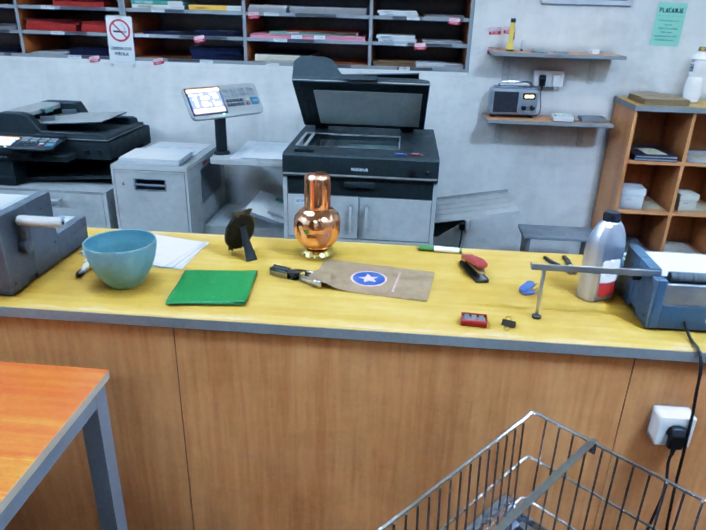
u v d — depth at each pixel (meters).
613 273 1.439
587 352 1.399
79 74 3.536
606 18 3.185
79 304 1.507
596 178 3.516
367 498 1.642
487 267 1.790
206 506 1.704
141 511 1.733
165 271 1.703
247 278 1.649
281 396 1.535
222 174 3.515
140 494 1.708
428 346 1.442
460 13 3.678
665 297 1.427
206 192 3.234
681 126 3.146
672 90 3.295
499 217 3.657
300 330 1.441
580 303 1.587
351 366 1.482
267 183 3.698
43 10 3.666
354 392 1.511
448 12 3.681
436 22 3.709
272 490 1.660
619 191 3.203
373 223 2.890
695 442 1.483
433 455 1.567
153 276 1.670
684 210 3.249
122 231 1.660
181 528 1.746
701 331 1.464
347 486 1.632
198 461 1.642
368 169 2.769
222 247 1.880
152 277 1.664
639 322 1.498
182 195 2.970
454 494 1.611
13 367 1.389
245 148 3.239
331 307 1.528
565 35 3.234
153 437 1.623
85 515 1.758
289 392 1.528
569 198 3.576
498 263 1.821
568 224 3.638
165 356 1.517
